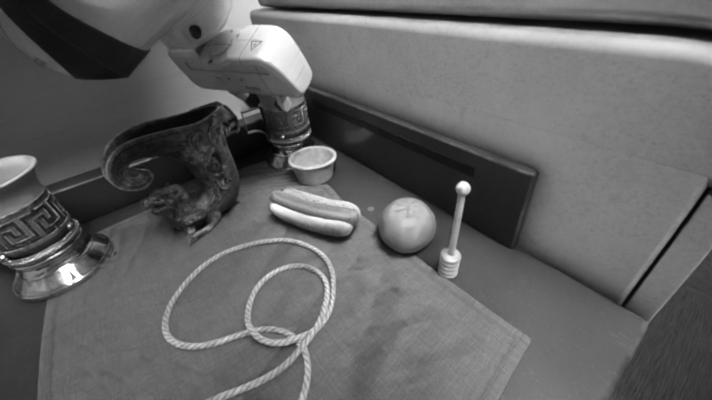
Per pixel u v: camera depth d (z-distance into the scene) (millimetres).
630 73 208
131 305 324
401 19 350
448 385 236
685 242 227
